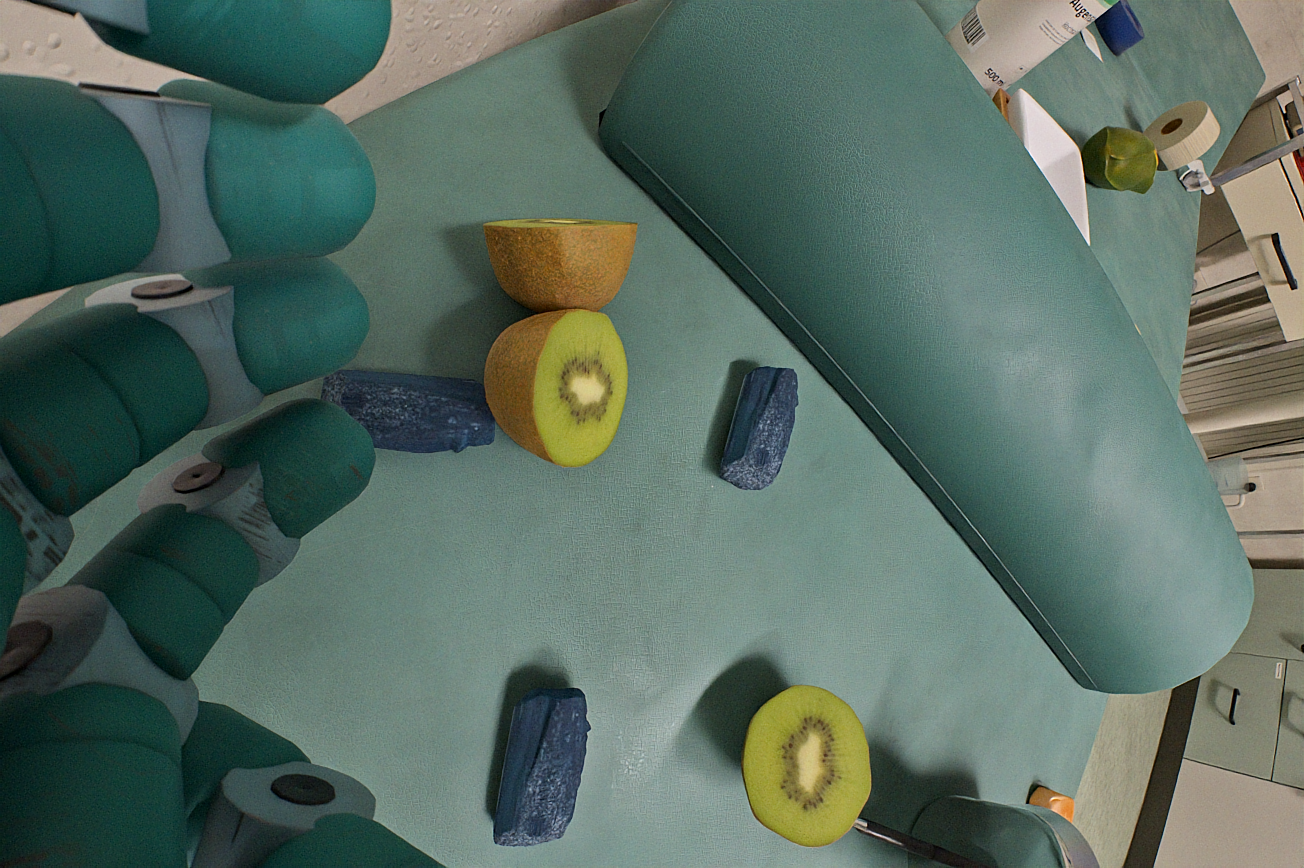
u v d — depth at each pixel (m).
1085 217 0.318
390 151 0.170
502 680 0.165
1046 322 0.191
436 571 0.161
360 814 0.055
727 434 0.216
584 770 0.172
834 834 0.160
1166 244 0.550
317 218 0.054
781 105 0.167
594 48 0.215
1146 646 0.257
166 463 0.130
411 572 0.158
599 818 0.172
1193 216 0.651
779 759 0.173
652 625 0.191
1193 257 0.607
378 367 0.161
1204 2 0.738
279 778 0.055
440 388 0.156
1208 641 0.251
